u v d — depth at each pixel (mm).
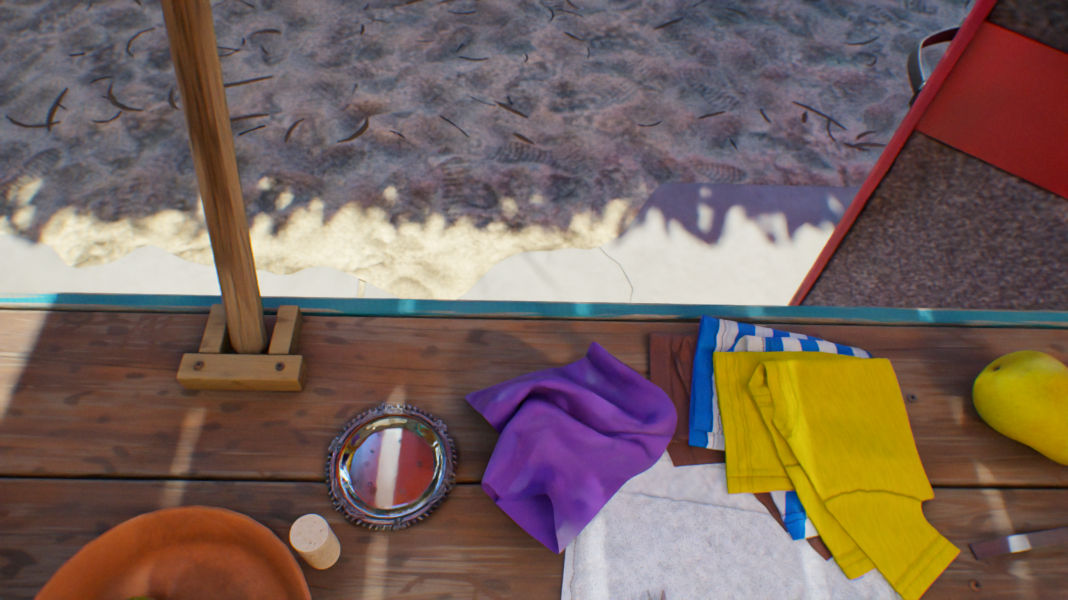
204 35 424
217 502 485
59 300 572
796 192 1906
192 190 1827
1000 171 1082
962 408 547
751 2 2403
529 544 477
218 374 518
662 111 2072
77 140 1922
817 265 1352
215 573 446
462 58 2181
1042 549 487
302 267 1704
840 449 497
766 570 470
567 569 466
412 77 2122
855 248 1315
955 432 535
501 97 2087
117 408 521
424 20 2284
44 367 538
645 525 484
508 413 478
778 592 463
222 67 2111
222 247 488
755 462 497
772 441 502
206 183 465
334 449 503
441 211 1817
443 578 463
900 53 2275
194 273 1684
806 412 510
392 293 1672
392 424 520
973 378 562
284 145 1937
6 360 540
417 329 569
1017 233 1121
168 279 1671
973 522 496
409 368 549
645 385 500
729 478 499
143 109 2002
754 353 539
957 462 521
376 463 504
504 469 452
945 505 503
